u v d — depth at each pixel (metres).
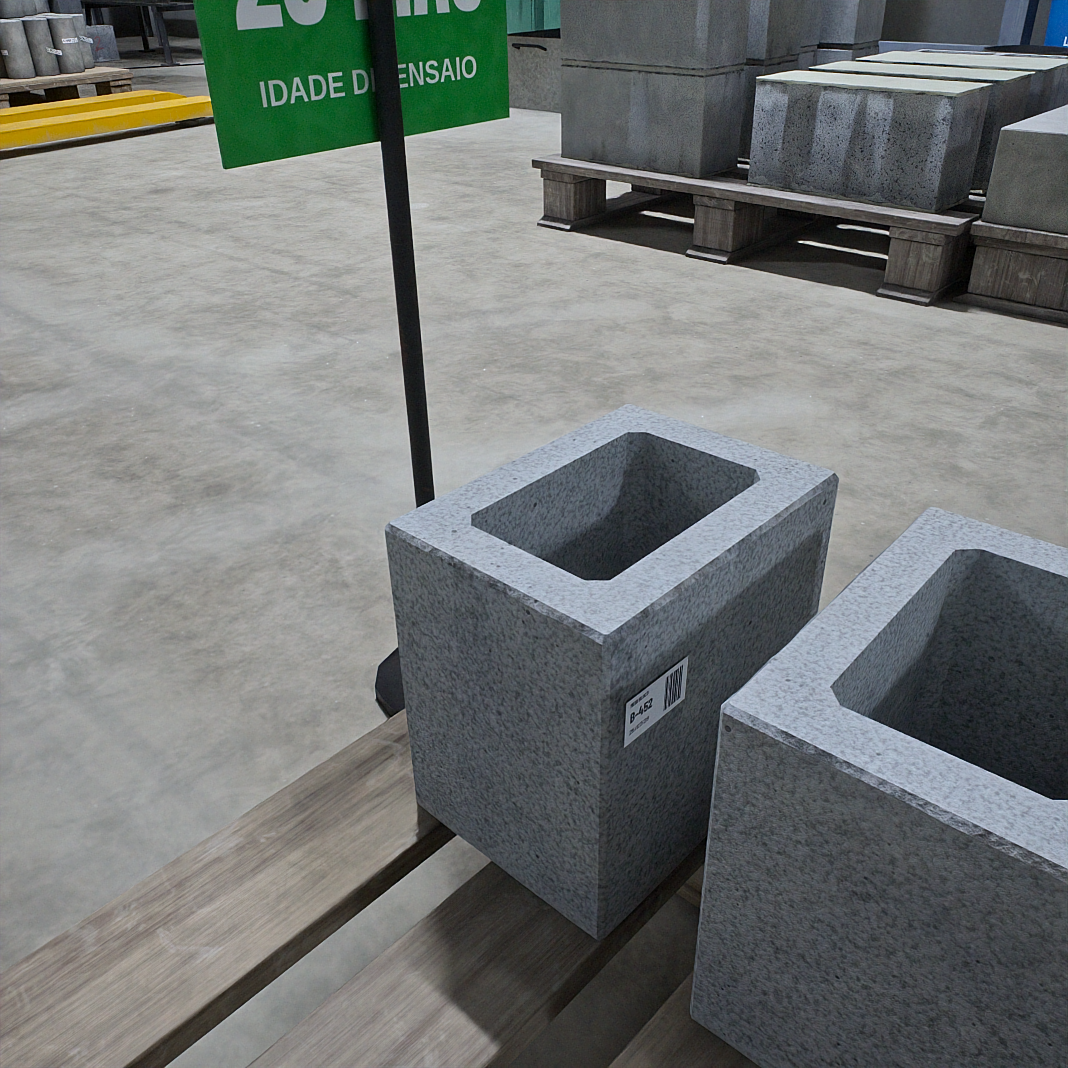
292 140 0.600
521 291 1.872
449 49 0.662
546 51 3.708
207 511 1.166
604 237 2.198
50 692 0.886
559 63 3.692
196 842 0.734
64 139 3.526
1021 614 0.437
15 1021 0.458
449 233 2.259
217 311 1.810
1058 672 0.437
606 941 0.488
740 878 0.384
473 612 0.443
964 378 1.460
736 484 0.519
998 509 1.128
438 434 1.334
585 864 0.463
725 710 0.352
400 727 0.624
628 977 0.630
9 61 3.782
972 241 1.982
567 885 0.483
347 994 0.466
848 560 1.044
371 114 0.635
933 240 1.702
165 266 2.076
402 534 0.461
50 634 0.962
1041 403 1.377
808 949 0.375
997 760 0.478
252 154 0.584
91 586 1.033
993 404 1.378
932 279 1.735
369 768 0.593
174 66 5.652
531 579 0.424
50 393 1.490
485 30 0.678
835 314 1.719
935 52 2.265
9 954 0.655
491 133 3.431
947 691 0.480
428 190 2.659
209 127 3.689
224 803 0.766
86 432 1.366
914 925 0.333
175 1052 0.458
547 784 0.458
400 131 0.636
